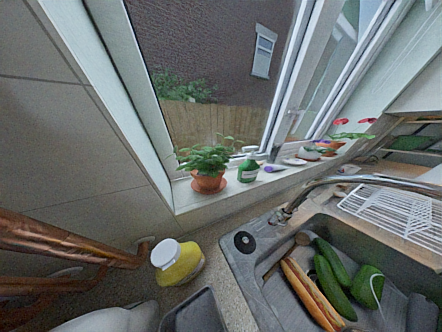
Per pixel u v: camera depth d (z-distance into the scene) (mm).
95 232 163
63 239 92
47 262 156
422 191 121
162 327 140
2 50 60
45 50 66
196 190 274
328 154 601
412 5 382
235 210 381
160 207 195
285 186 492
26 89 71
